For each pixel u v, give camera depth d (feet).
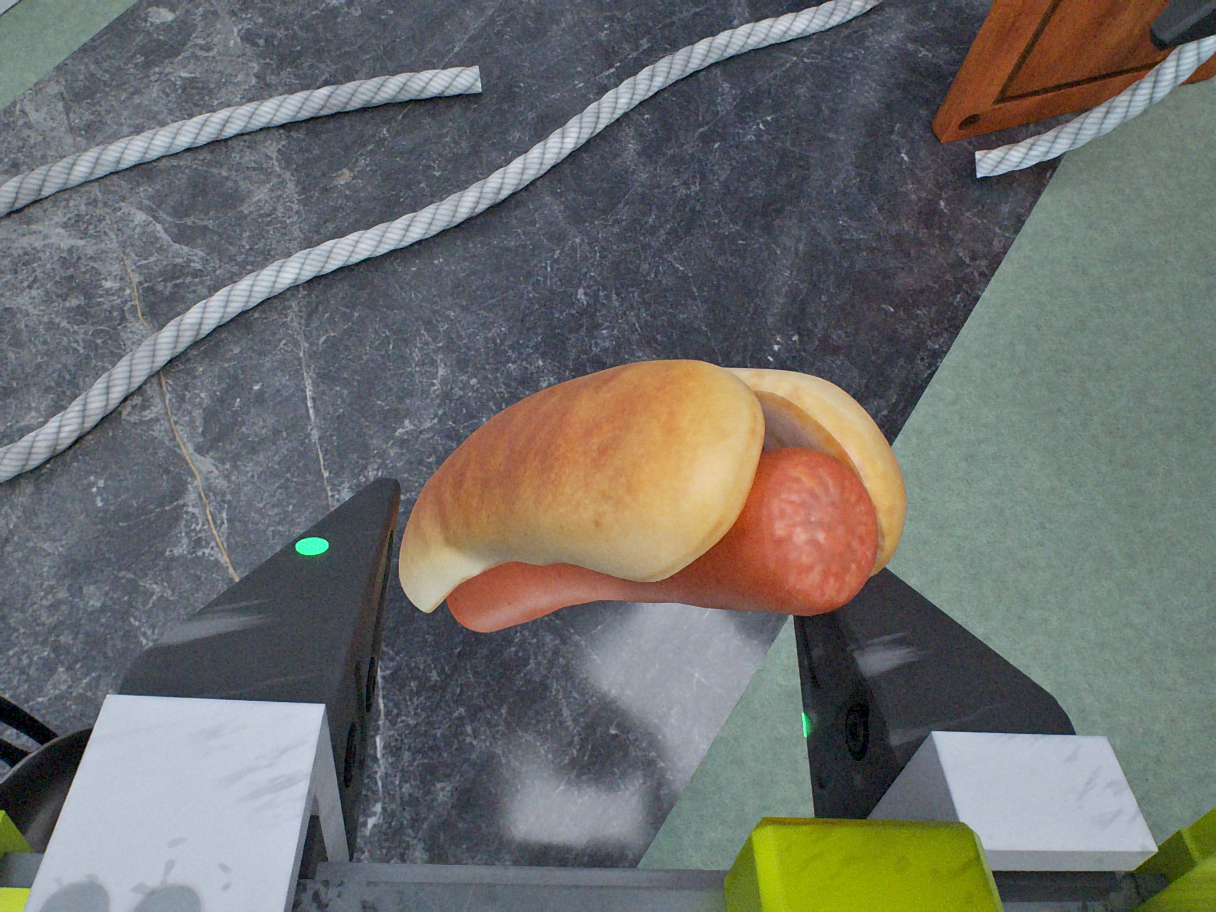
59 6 1.376
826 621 0.466
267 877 0.277
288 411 1.133
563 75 1.363
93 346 1.155
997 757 0.346
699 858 0.963
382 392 1.149
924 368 1.199
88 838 0.278
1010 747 0.350
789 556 0.338
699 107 1.351
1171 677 1.060
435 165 1.288
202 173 1.265
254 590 0.413
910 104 1.374
